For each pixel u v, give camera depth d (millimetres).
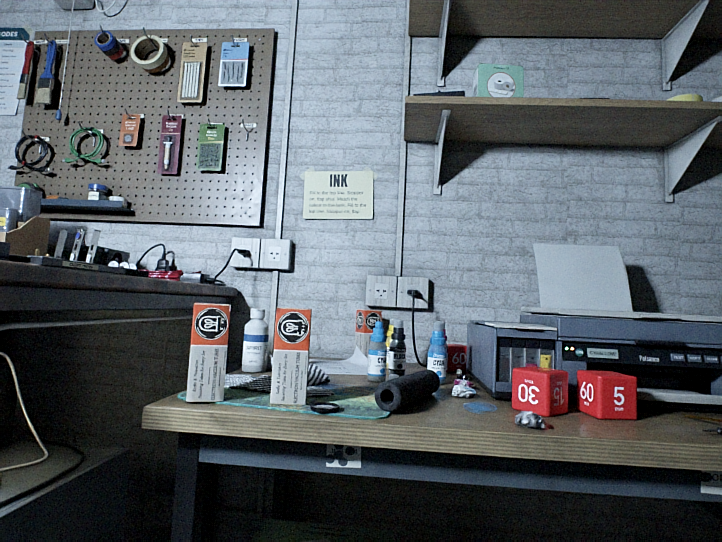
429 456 588
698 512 1118
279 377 629
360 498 1187
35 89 1358
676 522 1120
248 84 1304
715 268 1173
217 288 1110
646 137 1145
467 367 1015
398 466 590
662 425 621
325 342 1235
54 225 1333
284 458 603
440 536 1162
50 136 1339
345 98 1299
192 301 1010
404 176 1253
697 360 721
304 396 630
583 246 1091
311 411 597
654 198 1203
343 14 1325
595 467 571
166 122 1290
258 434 572
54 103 1348
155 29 1346
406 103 1028
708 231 1183
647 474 565
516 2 1125
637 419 652
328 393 703
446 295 1222
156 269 1233
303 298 1252
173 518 605
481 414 640
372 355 872
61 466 764
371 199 1260
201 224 1296
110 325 1288
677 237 1188
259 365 905
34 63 1368
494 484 579
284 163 1284
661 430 593
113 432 1257
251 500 1209
